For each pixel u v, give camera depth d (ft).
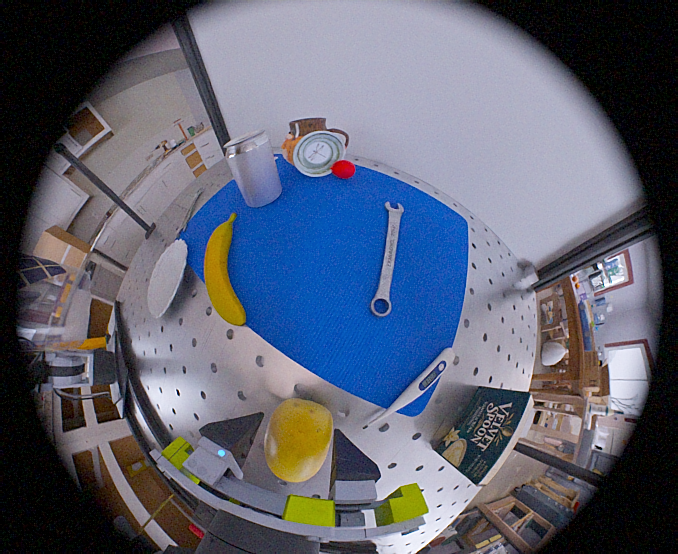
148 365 0.363
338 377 0.453
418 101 0.291
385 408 0.418
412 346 0.487
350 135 0.753
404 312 0.525
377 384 0.447
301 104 0.527
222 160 1.104
